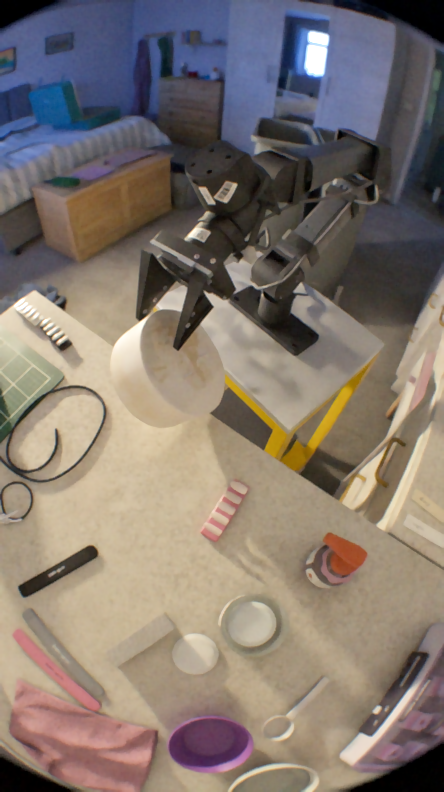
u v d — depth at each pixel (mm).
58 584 384
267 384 590
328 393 586
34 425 512
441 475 492
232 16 1683
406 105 1966
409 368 1392
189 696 314
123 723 279
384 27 1097
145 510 452
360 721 278
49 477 467
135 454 497
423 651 314
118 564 408
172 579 402
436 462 505
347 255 1457
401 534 439
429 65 1427
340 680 322
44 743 232
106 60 2808
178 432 520
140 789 198
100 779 204
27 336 615
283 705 306
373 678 319
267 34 1740
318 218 529
